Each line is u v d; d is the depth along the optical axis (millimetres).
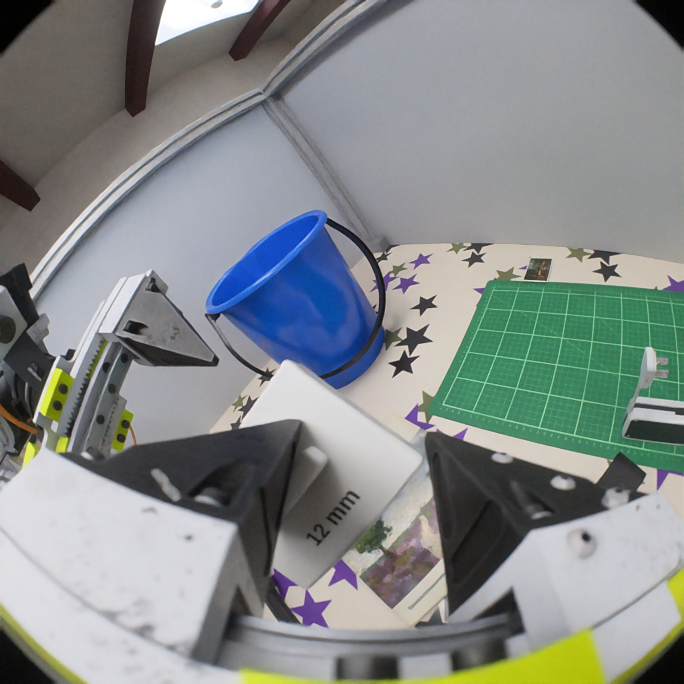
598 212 367
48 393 107
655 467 181
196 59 1828
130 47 918
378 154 622
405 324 602
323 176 750
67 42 420
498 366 414
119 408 152
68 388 116
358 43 379
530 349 398
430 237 747
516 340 423
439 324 549
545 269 472
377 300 717
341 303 499
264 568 53
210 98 2234
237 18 1459
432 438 92
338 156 704
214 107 2298
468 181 532
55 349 459
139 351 146
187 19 1168
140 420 616
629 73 134
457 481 66
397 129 529
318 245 454
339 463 95
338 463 95
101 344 140
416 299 637
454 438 90
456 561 55
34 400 119
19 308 125
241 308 445
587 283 399
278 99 610
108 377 136
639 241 330
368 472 93
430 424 420
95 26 482
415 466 91
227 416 736
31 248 1567
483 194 533
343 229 556
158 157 491
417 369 506
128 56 1015
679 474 151
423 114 461
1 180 765
